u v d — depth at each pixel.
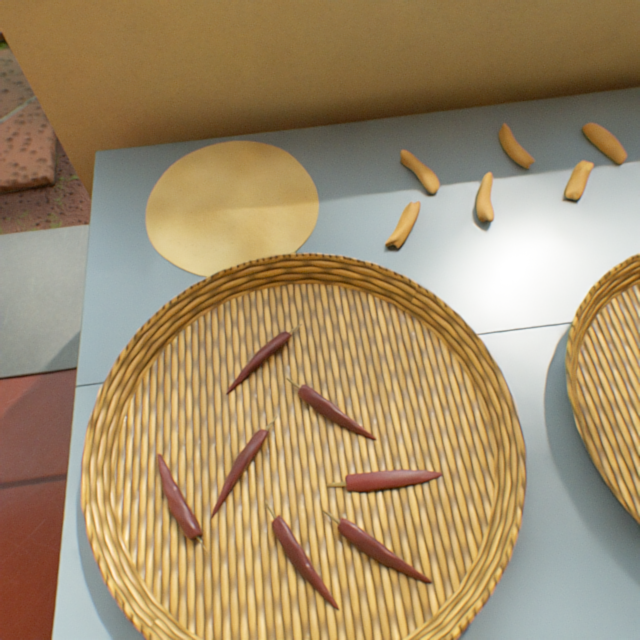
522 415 0.440
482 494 0.408
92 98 0.602
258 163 0.576
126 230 0.542
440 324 0.464
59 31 0.539
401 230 0.516
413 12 0.565
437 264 0.510
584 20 0.596
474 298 0.492
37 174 1.249
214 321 0.484
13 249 1.183
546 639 0.369
